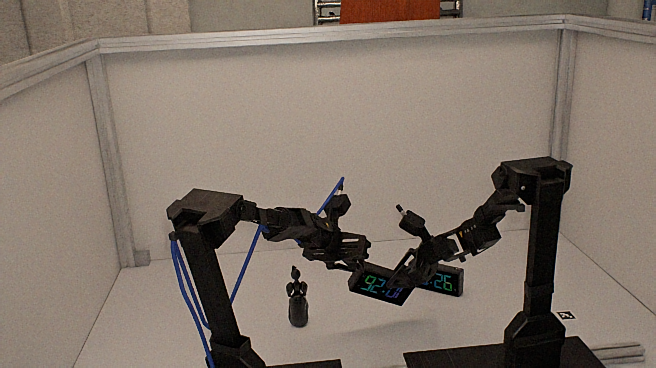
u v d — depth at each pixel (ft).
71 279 4.422
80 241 4.679
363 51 5.470
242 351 3.131
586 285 5.098
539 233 3.159
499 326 4.575
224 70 5.400
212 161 5.661
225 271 5.624
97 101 5.248
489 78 5.672
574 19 5.265
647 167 4.596
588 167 5.470
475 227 3.877
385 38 5.452
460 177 5.970
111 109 5.366
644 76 4.550
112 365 4.317
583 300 4.874
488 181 6.015
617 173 5.009
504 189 3.338
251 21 6.551
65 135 4.519
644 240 4.703
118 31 5.921
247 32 5.187
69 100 4.666
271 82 5.477
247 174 5.737
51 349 3.958
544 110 5.831
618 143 4.962
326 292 5.174
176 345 4.519
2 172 3.442
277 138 5.652
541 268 3.238
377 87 5.591
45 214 4.024
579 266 5.422
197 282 2.956
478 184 6.014
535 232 3.161
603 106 5.146
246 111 5.540
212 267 2.867
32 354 3.662
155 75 5.353
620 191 4.984
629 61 4.726
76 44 4.630
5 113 3.537
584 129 5.491
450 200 6.040
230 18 6.516
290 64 5.442
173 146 5.577
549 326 3.359
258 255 5.916
